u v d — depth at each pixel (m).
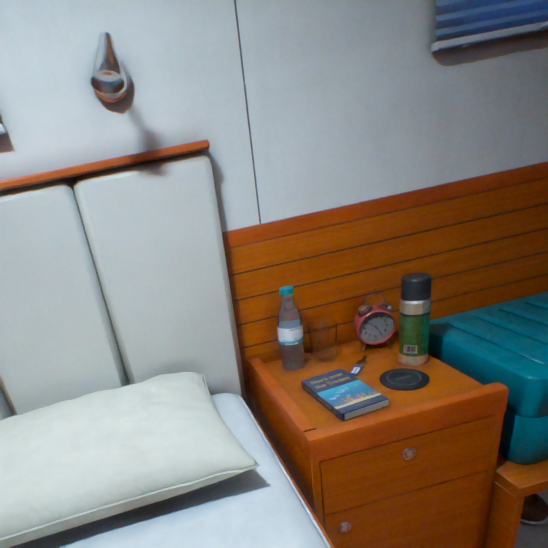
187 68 0.893
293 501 0.746
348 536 0.950
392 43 0.941
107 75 0.747
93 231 0.937
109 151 0.930
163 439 0.760
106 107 0.896
